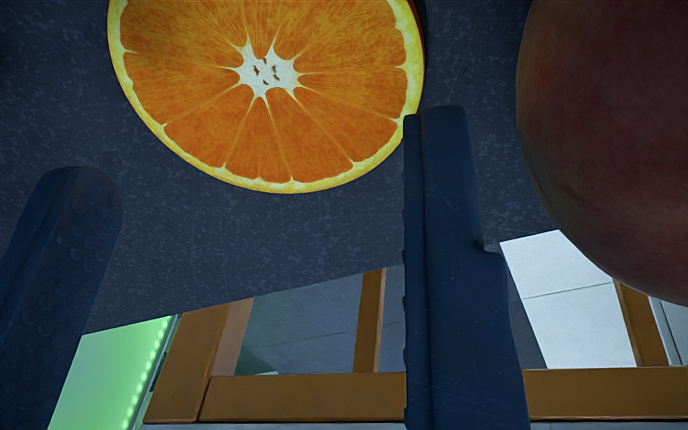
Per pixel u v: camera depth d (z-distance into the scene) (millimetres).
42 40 151
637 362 752
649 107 74
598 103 80
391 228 184
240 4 132
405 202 94
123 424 1429
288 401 303
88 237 120
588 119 82
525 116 97
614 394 272
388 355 1842
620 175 81
